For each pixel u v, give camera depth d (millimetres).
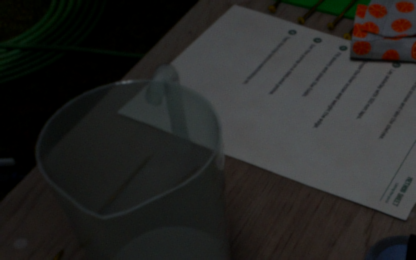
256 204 598
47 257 550
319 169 628
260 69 721
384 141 656
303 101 690
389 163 636
